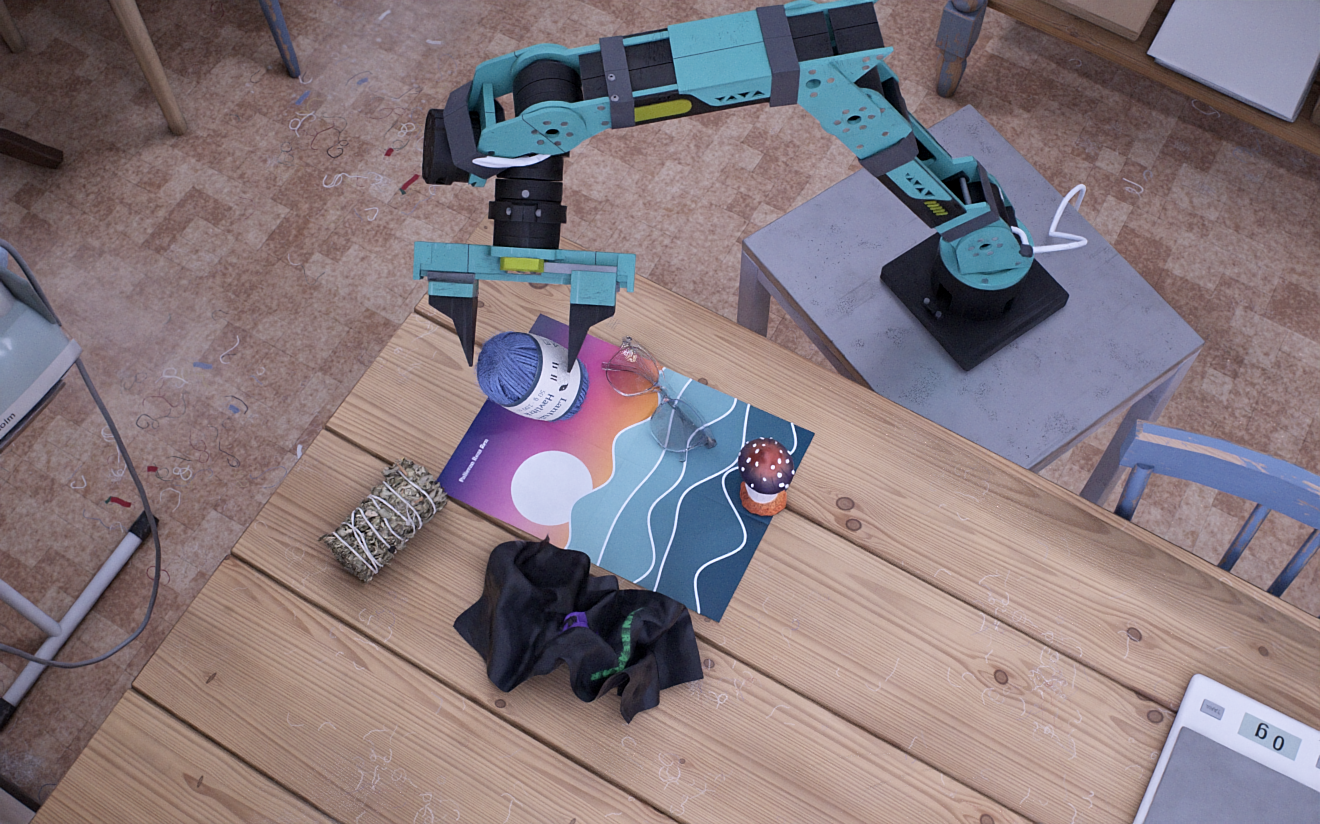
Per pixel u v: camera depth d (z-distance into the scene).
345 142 2.491
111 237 2.408
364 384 1.419
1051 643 1.302
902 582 1.328
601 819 1.234
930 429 1.397
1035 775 1.249
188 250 2.395
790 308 1.548
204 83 2.552
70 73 2.567
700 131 2.498
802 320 1.538
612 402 1.409
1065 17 2.337
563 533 1.349
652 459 1.382
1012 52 2.578
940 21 2.367
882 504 1.362
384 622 1.312
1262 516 1.329
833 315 1.515
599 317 1.233
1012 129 2.502
